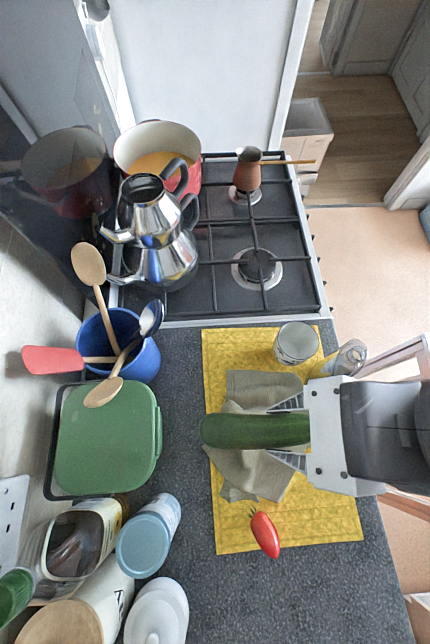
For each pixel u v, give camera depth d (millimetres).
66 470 371
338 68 2529
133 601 458
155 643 373
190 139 723
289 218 748
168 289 622
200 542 489
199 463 536
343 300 1706
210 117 1326
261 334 633
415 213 1980
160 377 597
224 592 464
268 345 624
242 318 661
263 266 695
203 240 753
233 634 446
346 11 2274
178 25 1032
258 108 1305
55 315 502
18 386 393
